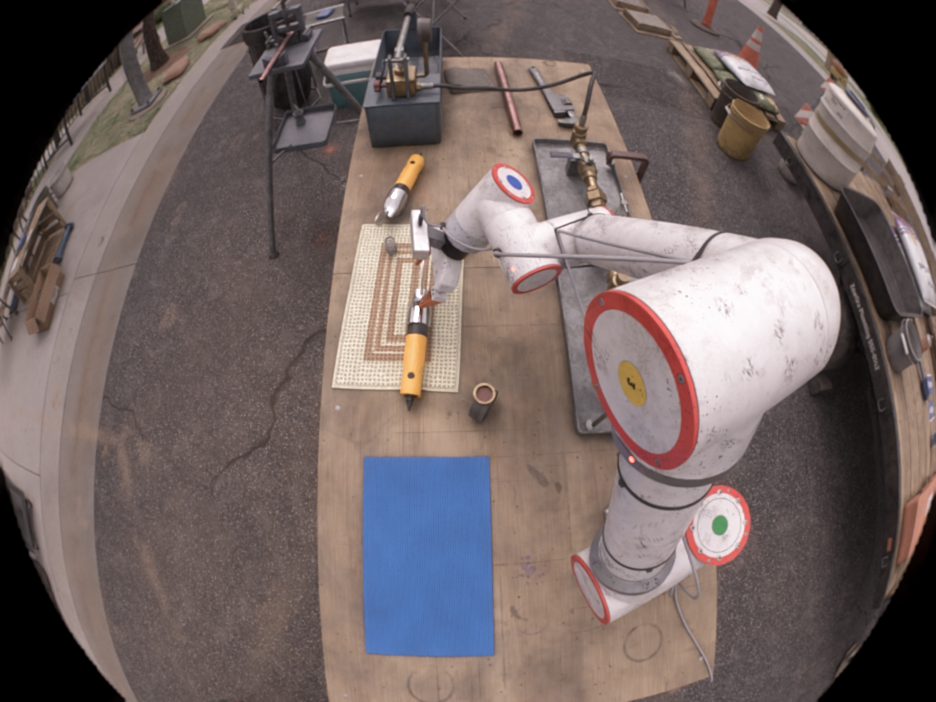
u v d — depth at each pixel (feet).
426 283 2.937
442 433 2.595
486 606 2.233
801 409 5.625
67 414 5.271
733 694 4.051
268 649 4.348
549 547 2.369
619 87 8.242
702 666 2.054
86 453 5.073
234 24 10.262
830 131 4.023
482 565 2.318
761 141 8.017
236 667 4.188
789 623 4.403
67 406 5.320
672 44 8.926
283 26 3.920
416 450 2.556
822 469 5.269
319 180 6.915
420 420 2.620
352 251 3.038
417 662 2.108
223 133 7.558
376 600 2.226
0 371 5.363
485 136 3.504
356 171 3.331
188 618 4.370
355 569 2.297
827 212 4.634
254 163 7.133
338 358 2.735
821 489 5.154
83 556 4.420
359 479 2.485
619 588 1.525
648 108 7.996
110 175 7.331
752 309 0.685
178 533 4.804
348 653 2.108
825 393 5.729
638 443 0.888
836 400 5.687
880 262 4.371
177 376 5.604
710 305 0.688
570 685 2.058
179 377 5.600
